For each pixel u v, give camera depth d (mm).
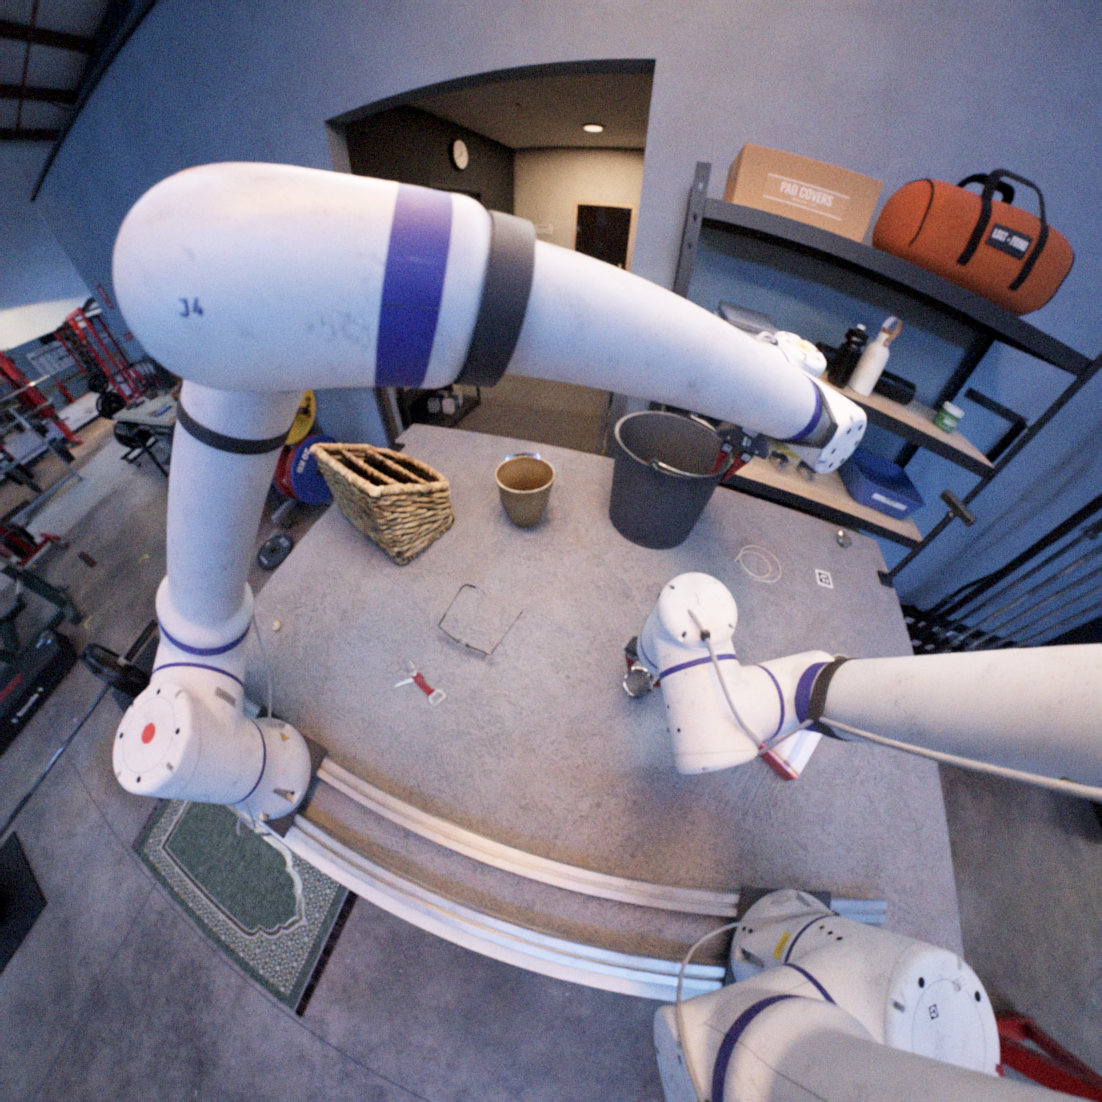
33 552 1685
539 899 424
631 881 416
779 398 261
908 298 704
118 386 4430
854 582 856
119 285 63
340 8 417
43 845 631
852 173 392
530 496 821
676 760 340
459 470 1110
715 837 481
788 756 535
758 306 988
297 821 436
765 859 441
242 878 838
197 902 724
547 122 1670
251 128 720
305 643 706
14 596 1494
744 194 528
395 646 721
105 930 537
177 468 220
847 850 421
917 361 831
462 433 1255
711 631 364
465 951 811
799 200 487
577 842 490
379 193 91
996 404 747
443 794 536
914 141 394
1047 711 84
